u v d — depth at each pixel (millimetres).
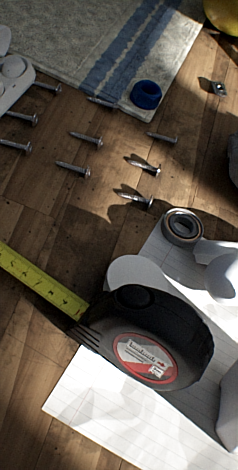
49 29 538
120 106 505
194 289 419
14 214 411
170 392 368
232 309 419
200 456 349
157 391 366
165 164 484
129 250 423
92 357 366
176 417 359
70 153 460
